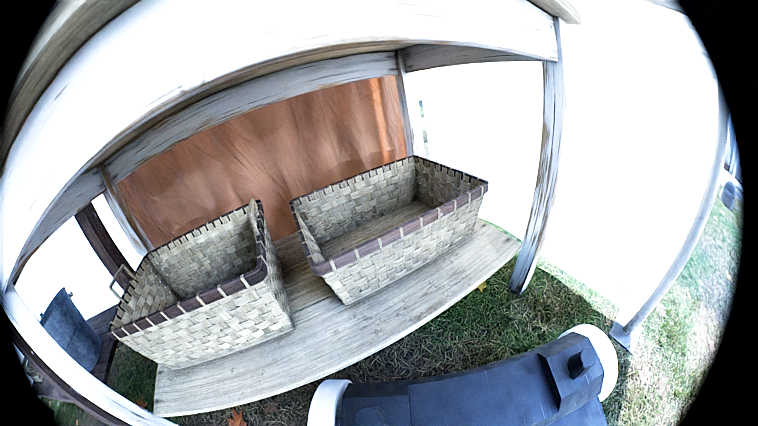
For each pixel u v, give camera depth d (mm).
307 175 824
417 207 718
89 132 61
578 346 221
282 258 638
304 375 327
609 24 145
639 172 239
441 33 145
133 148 395
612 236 350
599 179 354
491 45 171
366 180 660
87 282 474
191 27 75
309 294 500
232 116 519
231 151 631
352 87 720
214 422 343
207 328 311
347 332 397
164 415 213
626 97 206
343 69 597
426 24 137
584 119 335
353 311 438
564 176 453
